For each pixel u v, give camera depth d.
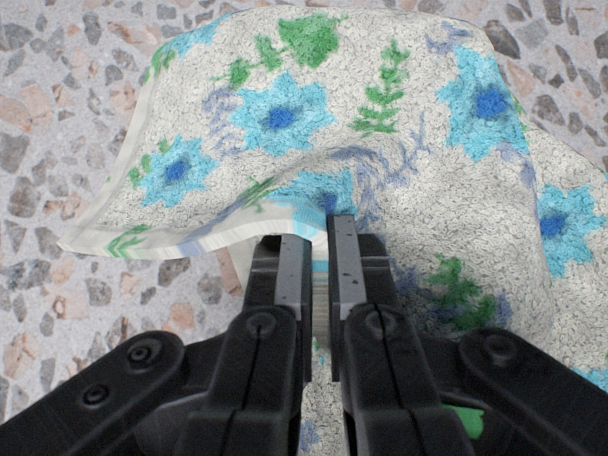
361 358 0.069
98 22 0.205
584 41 0.201
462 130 0.144
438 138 0.148
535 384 0.064
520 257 0.125
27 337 0.179
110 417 0.061
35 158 0.193
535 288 0.126
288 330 0.074
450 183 0.141
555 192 0.161
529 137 0.165
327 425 0.163
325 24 0.154
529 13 0.204
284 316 0.077
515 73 0.199
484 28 0.203
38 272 0.184
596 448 0.056
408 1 0.206
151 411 0.066
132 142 0.176
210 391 0.064
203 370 0.074
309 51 0.155
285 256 0.095
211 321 0.179
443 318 0.117
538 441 0.060
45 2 0.207
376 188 0.132
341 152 0.132
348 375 0.077
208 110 0.162
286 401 0.062
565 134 0.193
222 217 0.124
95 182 0.191
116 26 0.205
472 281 0.121
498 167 0.137
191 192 0.150
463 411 0.069
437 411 0.056
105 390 0.064
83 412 0.062
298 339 0.079
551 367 0.067
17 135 0.195
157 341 0.071
